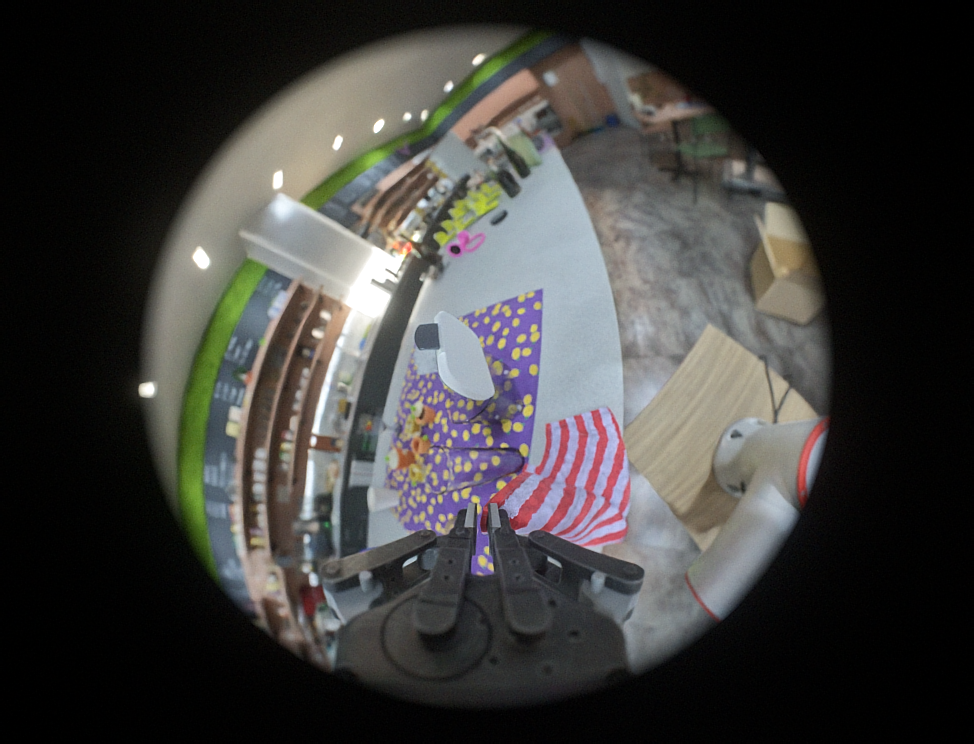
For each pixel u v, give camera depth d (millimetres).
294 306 1393
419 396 629
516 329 430
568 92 1363
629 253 1172
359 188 1778
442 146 2662
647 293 1019
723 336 208
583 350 308
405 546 59
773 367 342
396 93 797
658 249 993
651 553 515
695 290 767
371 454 1523
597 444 223
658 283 969
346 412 1402
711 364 221
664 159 936
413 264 2019
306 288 1482
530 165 771
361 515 1301
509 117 2192
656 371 881
